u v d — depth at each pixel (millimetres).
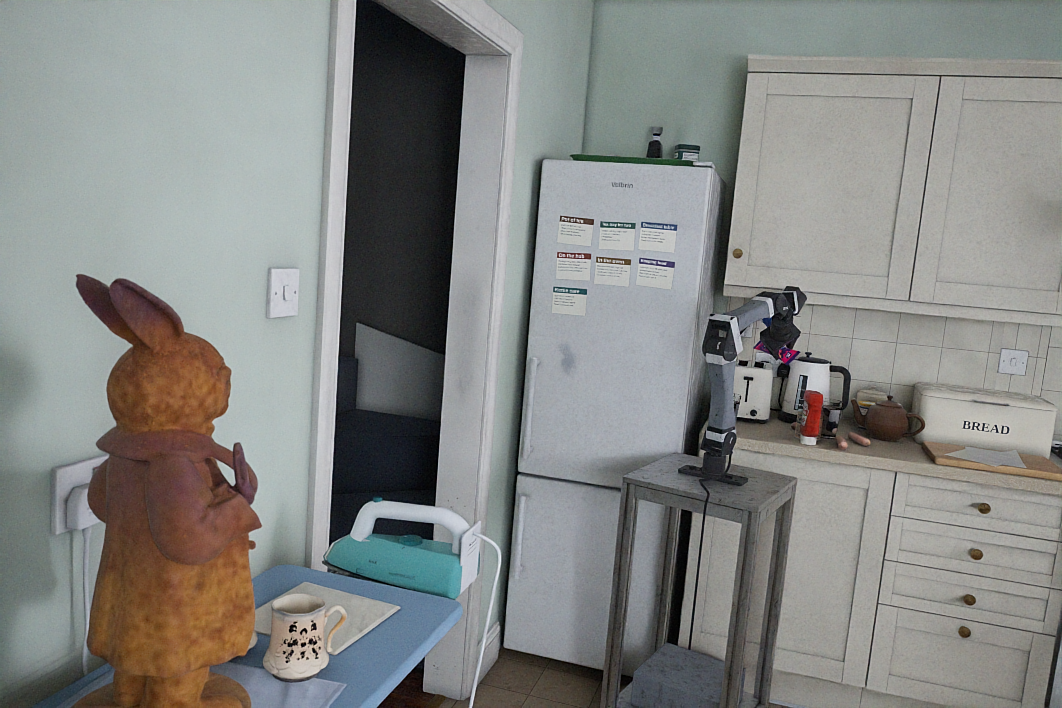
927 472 2567
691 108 3259
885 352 3137
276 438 1558
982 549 2588
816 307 3193
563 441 2882
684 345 2726
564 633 2955
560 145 3101
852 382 3183
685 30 3235
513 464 3006
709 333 2403
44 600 1093
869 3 3037
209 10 1257
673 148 3295
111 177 1117
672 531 2714
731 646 2262
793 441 2731
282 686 1107
